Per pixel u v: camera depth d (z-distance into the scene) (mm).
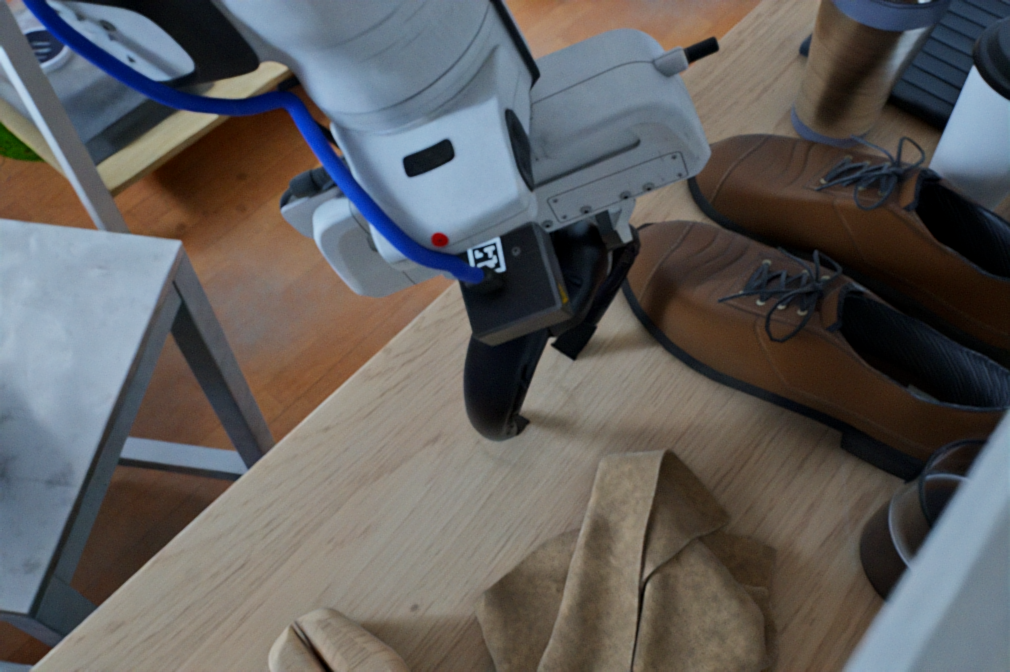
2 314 885
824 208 645
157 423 1573
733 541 573
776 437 616
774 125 769
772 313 564
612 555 553
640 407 627
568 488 595
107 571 1436
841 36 661
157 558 569
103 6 317
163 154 1700
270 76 1811
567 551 565
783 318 579
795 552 574
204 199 1837
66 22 329
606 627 530
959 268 604
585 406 627
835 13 655
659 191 730
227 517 583
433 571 566
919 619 97
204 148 1910
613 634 527
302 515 584
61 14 339
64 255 923
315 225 443
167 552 571
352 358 1645
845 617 553
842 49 668
